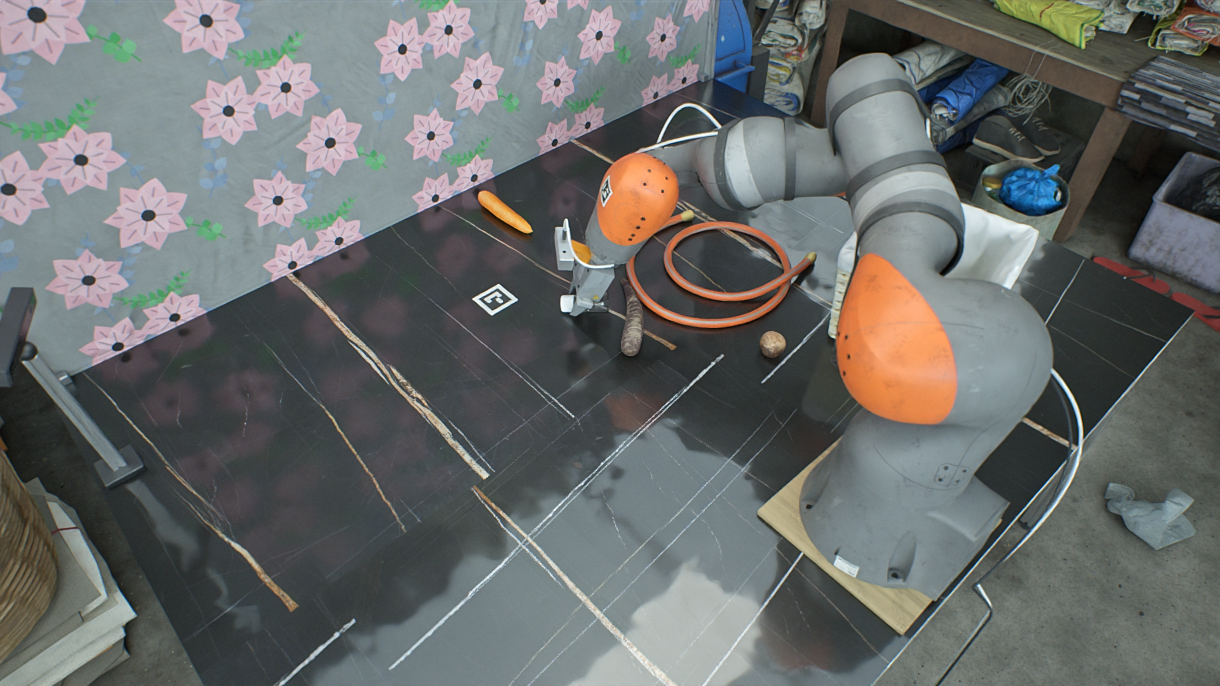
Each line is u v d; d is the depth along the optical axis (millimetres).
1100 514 2101
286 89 1380
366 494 1222
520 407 1342
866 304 893
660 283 1563
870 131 1035
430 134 1639
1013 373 840
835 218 1709
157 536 1172
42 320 1311
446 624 1076
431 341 1453
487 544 1161
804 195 1217
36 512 1665
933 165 1010
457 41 1562
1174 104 2381
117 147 1246
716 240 1657
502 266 1601
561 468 1255
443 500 1214
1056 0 2645
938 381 839
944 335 837
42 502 1908
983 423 901
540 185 1799
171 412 1338
